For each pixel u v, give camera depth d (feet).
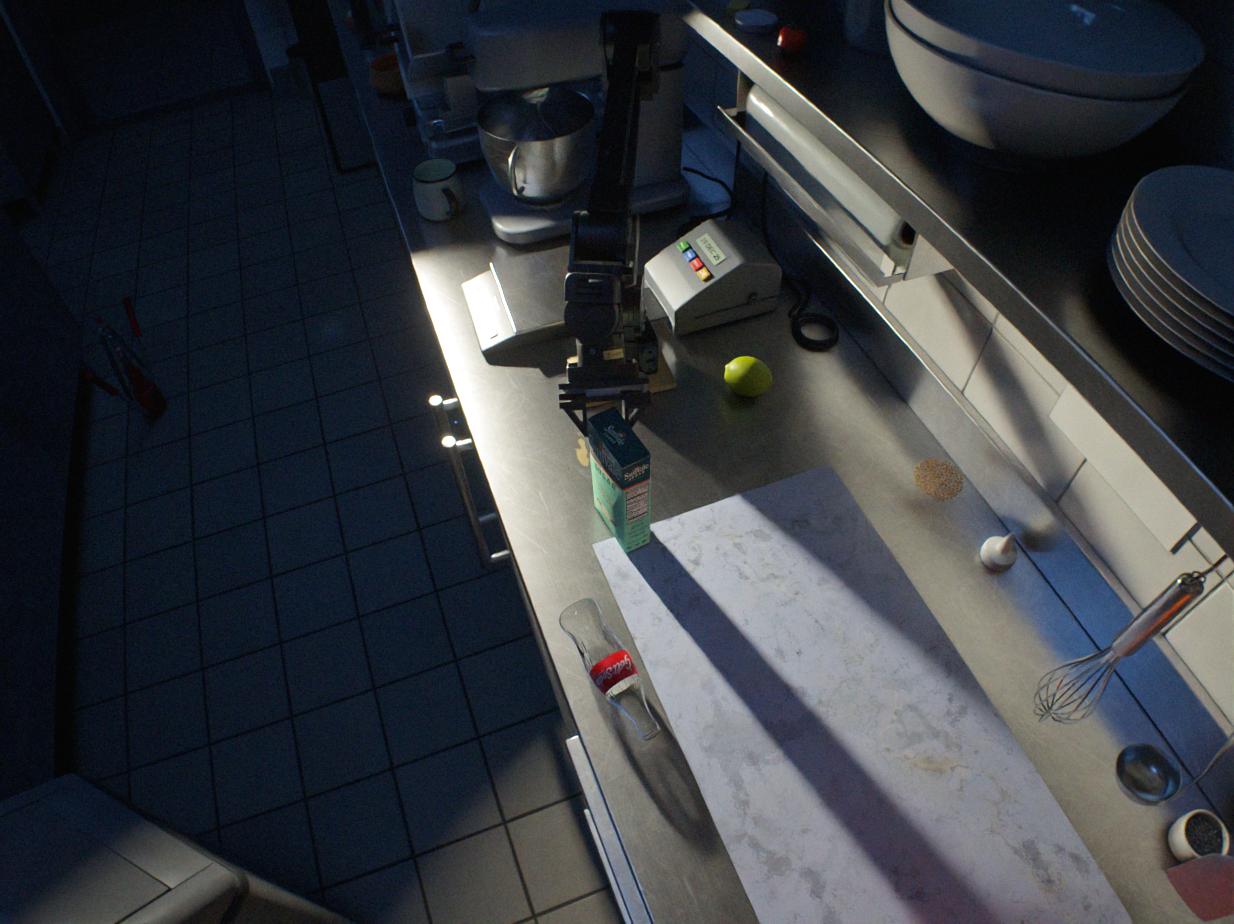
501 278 4.209
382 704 5.878
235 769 5.532
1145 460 1.544
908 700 2.883
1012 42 2.195
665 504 3.452
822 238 4.184
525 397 3.849
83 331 7.883
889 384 3.909
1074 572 3.025
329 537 6.821
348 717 5.809
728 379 3.757
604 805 2.725
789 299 4.311
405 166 5.440
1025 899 2.431
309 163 10.744
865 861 2.528
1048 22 2.158
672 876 2.513
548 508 3.438
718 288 3.926
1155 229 1.575
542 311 4.038
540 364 3.991
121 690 5.886
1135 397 1.540
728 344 4.083
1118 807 2.612
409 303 8.773
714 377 3.934
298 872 5.098
